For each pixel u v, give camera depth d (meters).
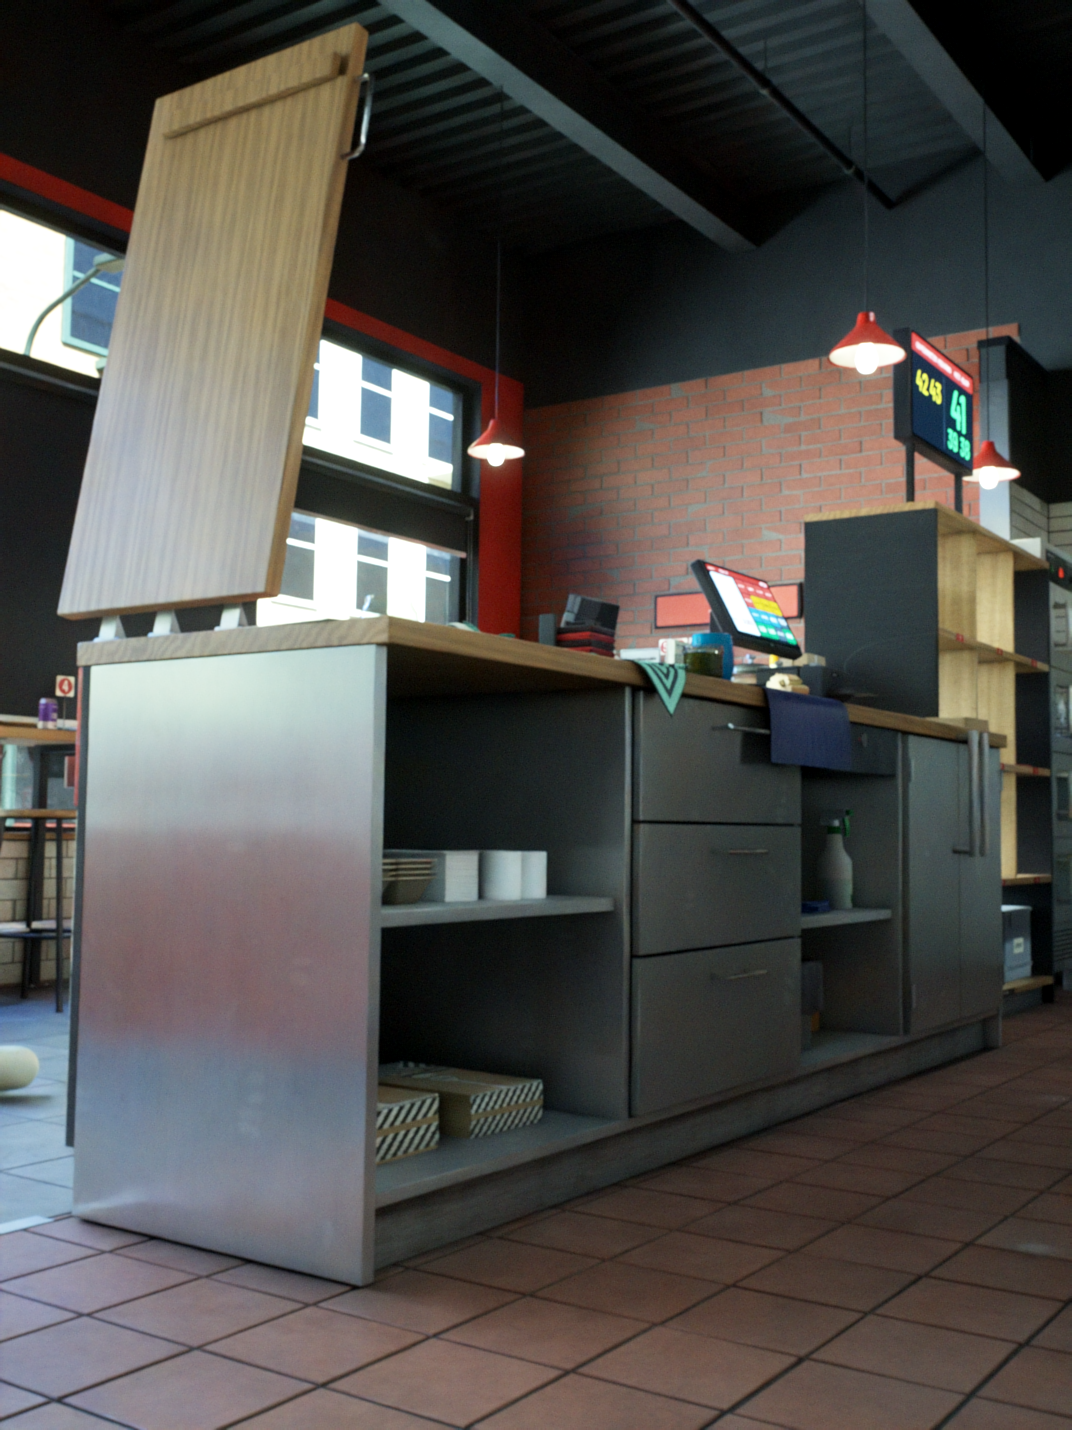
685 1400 1.616
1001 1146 2.944
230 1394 1.611
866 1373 1.699
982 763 4.012
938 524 4.794
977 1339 1.817
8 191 5.725
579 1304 1.934
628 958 2.585
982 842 3.996
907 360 4.942
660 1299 1.959
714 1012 2.803
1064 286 6.794
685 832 2.733
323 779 2.081
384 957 2.872
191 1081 2.184
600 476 8.153
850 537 4.692
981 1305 1.949
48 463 5.847
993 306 6.981
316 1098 2.046
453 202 7.825
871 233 7.357
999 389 6.318
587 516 8.180
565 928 2.644
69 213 5.927
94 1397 1.598
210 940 2.183
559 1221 2.342
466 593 8.103
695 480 7.811
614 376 8.151
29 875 5.591
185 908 2.218
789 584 7.448
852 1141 2.975
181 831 2.234
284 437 2.233
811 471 7.444
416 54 6.386
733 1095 2.896
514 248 8.469
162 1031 2.226
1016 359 6.430
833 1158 2.826
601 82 6.498
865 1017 3.694
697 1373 1.693
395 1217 2.108
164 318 2.475
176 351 2.434
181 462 2.355
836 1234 2.286
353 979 2.024
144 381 2.462
